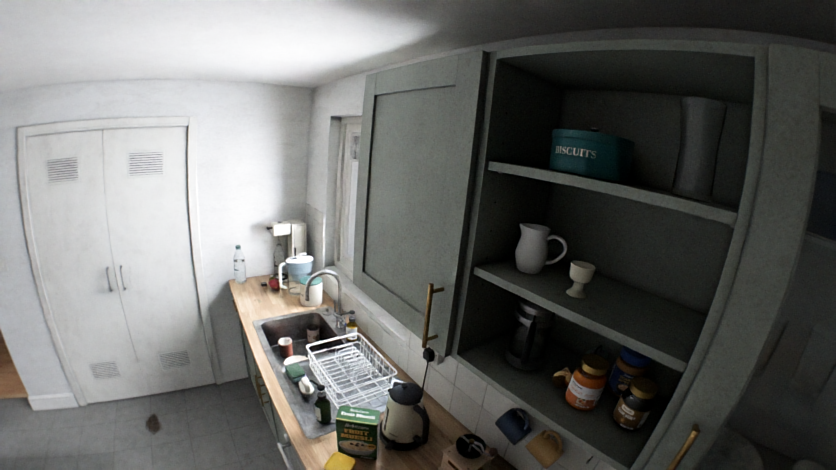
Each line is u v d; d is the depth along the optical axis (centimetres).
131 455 135.9
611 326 49.7
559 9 63.1
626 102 65.4
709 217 36.0
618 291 65.0
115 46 80.8
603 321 51.4
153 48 94.0
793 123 23.3
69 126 122.8
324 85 203.7
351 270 210.5
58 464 97.1
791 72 22.1
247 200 214.7
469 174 67.5
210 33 88.6
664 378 62.0
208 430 180.6
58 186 127.0
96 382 159.9
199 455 158.6
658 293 63.7
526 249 69.8
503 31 84.4
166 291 190.2
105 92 134.1
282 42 107.1
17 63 57.7
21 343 115.4
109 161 147.7
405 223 88.0
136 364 181.4
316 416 112.9
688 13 46.1
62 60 76.3
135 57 100.9
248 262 225.8
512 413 91.9
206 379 220.9
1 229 100.2
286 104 213.3
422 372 139.9
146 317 183.0
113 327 167.0
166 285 189.6
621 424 53.4
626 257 69.6
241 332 226.8
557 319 85.5
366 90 97.8
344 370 144.0
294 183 233.5
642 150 64.2
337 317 180.3
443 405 130.2
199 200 193.1
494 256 76.6
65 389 141.4
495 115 64.9
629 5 52.0
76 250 142.6
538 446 81.3
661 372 62.7
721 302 34.1
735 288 31.3
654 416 56.1
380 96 93.1
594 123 72.5
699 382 34.6
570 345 82.5
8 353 146.6
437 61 71.5
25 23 36.0
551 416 58.2
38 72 78.6
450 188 72.1
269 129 211.1
